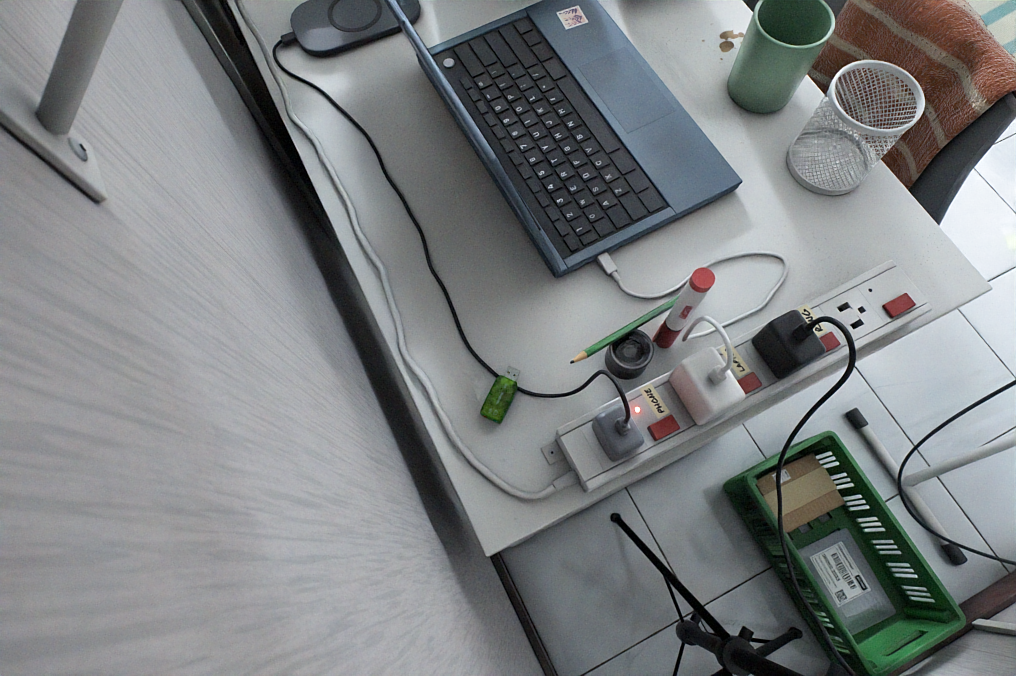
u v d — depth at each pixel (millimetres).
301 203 810
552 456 516
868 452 1258
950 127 633
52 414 108
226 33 956
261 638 143
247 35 691
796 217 597
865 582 1141
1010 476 1236
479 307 570
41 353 113
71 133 165
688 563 1191
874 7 665
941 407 1288
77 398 117
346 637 198
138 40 319
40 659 81
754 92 615
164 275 194
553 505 507
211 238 272
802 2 583
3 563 83
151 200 216
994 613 1073
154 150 250
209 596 129
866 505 1222
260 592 153
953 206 1454
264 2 708
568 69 645
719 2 695
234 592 141
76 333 128
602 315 565
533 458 521
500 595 932
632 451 462
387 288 571
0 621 78
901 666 1048
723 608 1162
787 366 477
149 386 148
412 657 265
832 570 1150
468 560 708
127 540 111
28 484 94
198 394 175
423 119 646
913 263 577
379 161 625
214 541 143
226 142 442
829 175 579
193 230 250
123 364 141
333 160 630
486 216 604
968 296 564
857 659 1005
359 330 752
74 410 115
